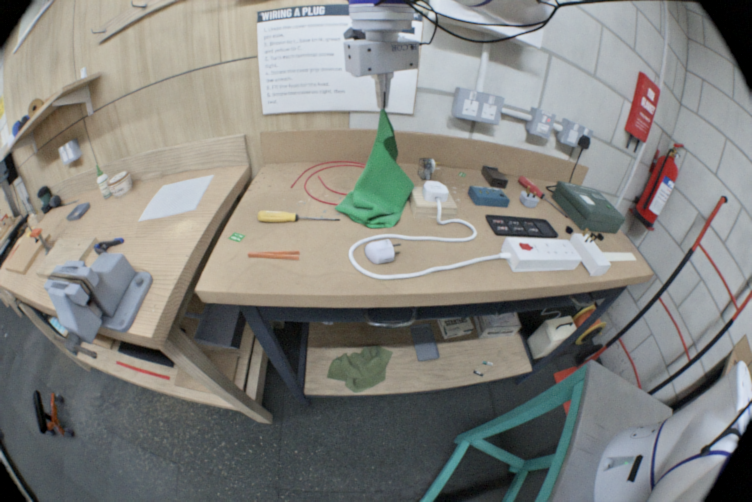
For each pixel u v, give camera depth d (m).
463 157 0.730
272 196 0.580
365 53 0.306
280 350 0.630
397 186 0.525
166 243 0.447
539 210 0.613
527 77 0.549
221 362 0.895
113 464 0.531
